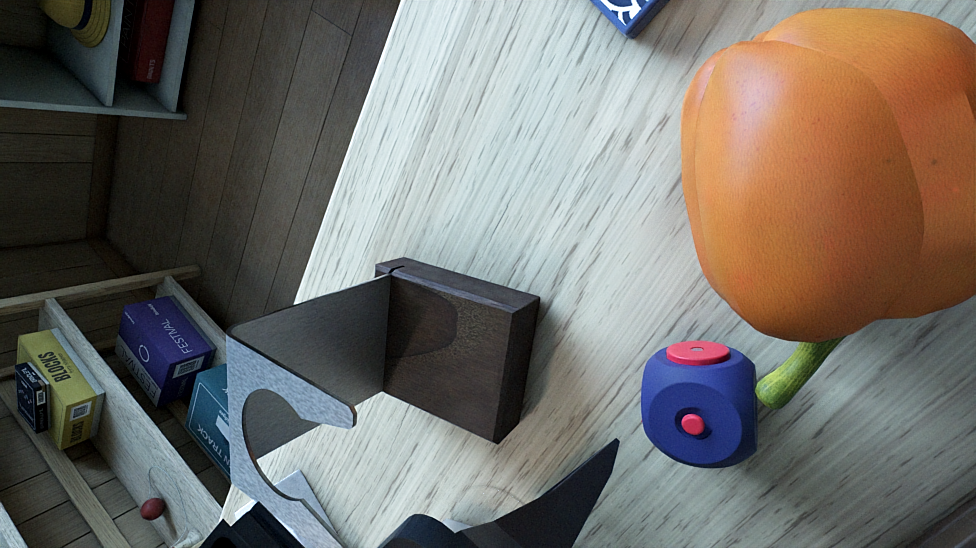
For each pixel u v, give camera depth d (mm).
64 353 1266
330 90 1247
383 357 253
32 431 1300
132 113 1433
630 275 209
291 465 359
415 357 243
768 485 198
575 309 224
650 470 221
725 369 167
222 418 1360
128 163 1797
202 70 1484
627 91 195
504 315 213
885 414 174
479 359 224
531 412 247
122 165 1821
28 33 1433
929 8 148
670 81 187
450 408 239
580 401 232
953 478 168
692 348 183
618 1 179
